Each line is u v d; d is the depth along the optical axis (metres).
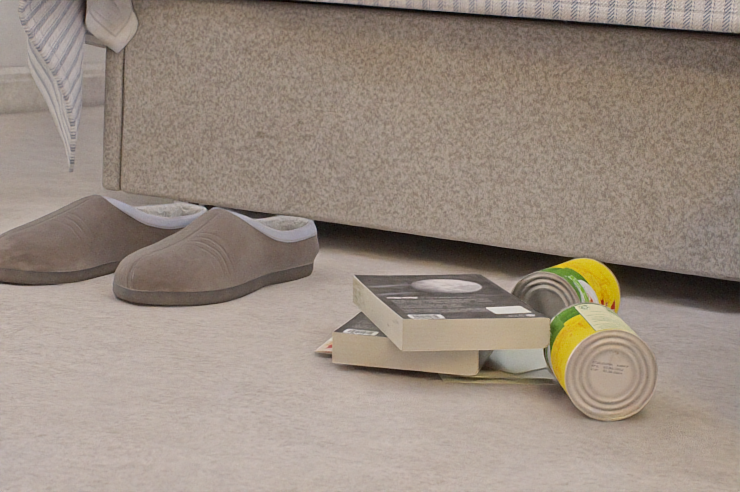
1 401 1.189
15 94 3.202
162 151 1.951
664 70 1.647
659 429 1.225
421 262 1.860
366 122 1.816
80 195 2.201
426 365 1.319
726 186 1.635
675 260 1.671
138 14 1.938
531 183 1.733
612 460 1.138
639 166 1.675
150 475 1.042
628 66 1.664
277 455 1.101
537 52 1.709
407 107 1.789
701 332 1.578
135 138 1.966
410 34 1.774
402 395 1.276
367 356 1.331
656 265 1.682
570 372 1.232
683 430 1.226
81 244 1.628
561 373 1.247
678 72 1.641
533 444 1.165
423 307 1.324
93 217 1.659
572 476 1.096
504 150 1.742
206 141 1.919
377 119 1.809
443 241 2.013
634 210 1.684
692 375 1.401
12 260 1.590
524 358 1.400
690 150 1.647
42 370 1.283
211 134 1.914
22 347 1.352
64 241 1.618
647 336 1.545
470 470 1.095
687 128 1.645
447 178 1.779
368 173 1.824
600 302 1.475
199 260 1.559
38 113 3.238
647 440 1.193
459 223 1.780
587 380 1.235
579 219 1.714
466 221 1.776
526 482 1.076
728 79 1.618
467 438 1.169
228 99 1.896
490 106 1.743
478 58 1.741
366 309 1.405
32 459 1.059
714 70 1.624
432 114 1.776
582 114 1.695
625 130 1.676
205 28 1.897
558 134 1.711
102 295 1.574
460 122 1.762
